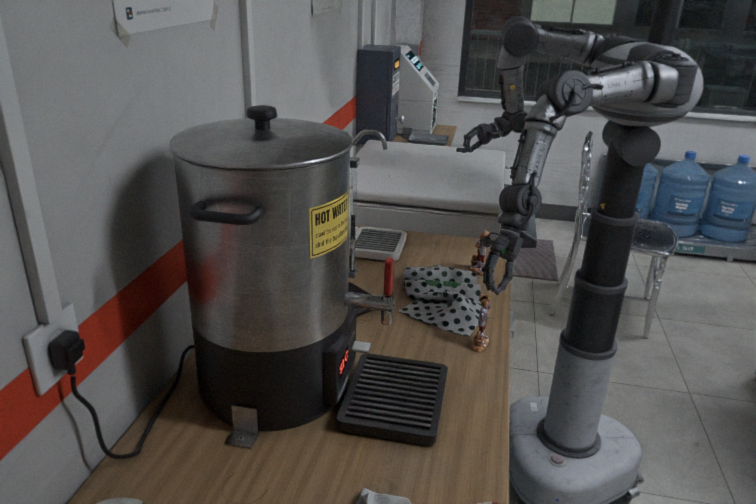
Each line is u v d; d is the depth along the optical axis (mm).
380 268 1487
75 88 760
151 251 979
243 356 903
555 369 1786
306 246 850
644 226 2991
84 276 819
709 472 2121
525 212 1161
